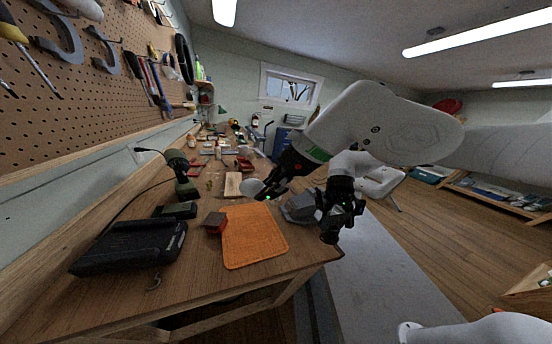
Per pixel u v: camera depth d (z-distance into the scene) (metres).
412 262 0.578
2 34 0.214
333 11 1.265
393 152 0.142
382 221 1.761
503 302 1.054
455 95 3.116
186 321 0.757
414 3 1.073
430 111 0.127
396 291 0.467
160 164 0.752
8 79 0.233
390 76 2.700
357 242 0.637
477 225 1.947
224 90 2.337
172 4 1.165
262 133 3.022
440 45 1.289
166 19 0.945
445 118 0.121
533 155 0.142
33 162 0.258
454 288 1.104
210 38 1.913
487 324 0.250
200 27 1.826
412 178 3.468
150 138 0.710
